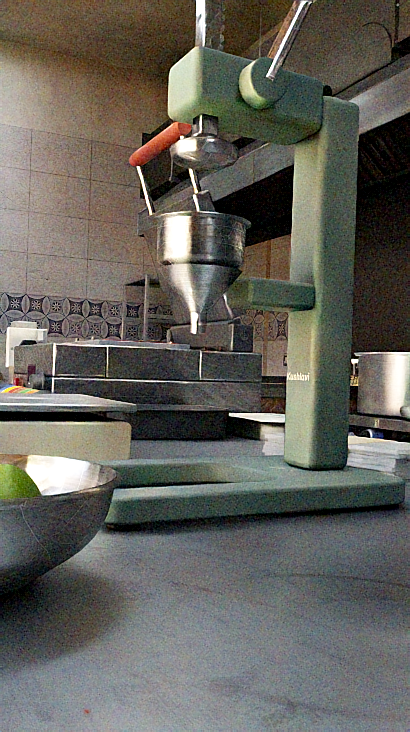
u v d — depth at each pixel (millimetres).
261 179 3175
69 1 4415
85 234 5245
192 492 454
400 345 3434
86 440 624
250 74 514
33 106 5065
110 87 5316
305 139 592
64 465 384
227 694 218
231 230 520
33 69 5061
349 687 226
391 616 295
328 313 577
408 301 3395
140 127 5426
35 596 305
